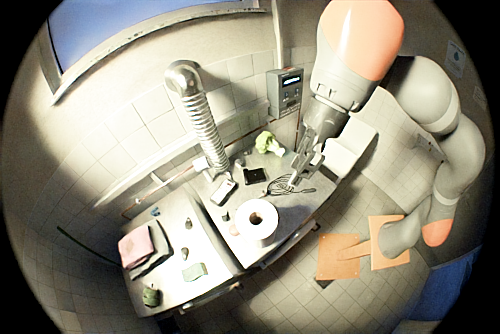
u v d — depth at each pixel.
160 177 0.736
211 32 0.441
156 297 0.388
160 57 0.402
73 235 0.441
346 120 0.185
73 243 0.449
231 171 0.817
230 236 0.586
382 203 1.353
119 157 0.518
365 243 0.725
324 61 0.147
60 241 0.350
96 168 0.453
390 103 0.919
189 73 0.420
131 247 0.457
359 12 0.068
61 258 0.298
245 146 1.014
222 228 0.614
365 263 0.997
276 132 1.128
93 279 0.492
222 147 0.720
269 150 0.807
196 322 0.862
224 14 0.403
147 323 0.611
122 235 0.615
